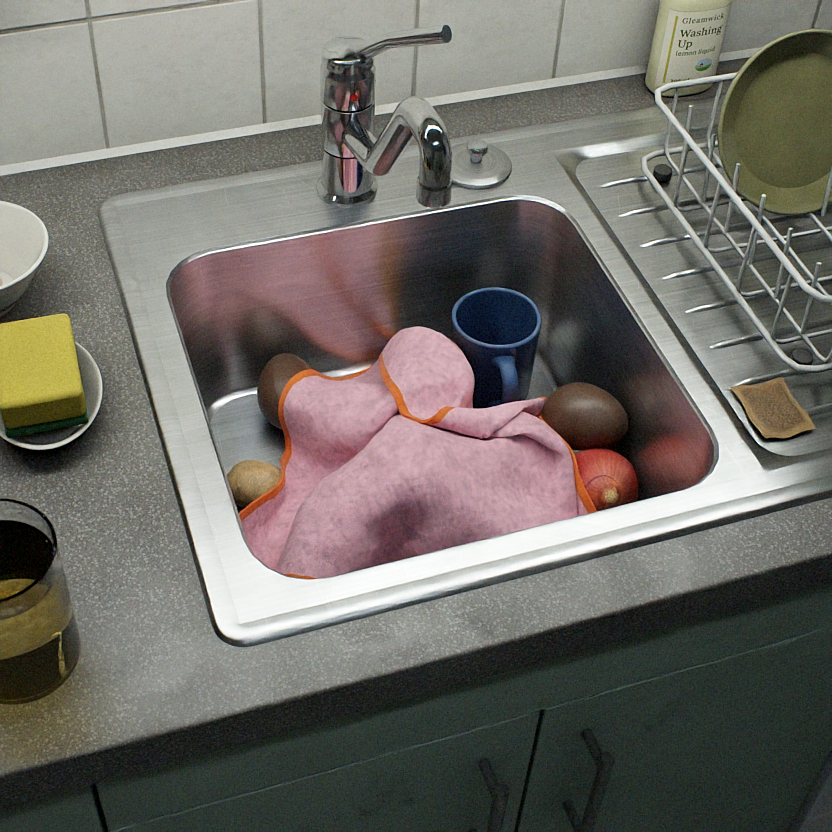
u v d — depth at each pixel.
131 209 1.187
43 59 1.155
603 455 1.140
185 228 1.172
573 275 1.222
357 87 1.116
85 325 1.087
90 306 1.103
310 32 1.224
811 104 1.182
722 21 1.300
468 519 1.081
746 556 0.954
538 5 1.284
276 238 1.171
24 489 0.967
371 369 1.275
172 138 1.256
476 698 1.022
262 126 1.278
